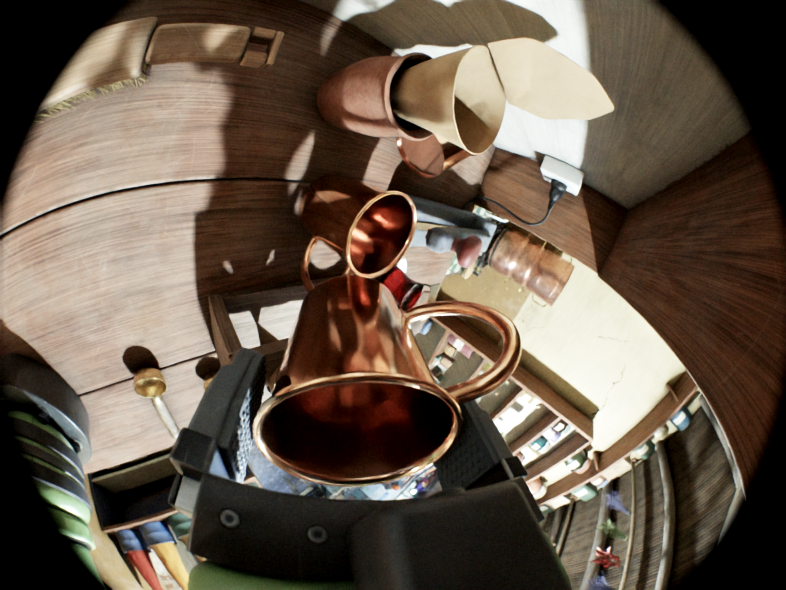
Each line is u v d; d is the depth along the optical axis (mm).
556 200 356
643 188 170
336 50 131
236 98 111
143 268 126
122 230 94
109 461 105
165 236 133
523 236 968
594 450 983
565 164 297
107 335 107
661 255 116
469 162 406
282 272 261
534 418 1287
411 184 334
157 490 635
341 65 147
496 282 1340
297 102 151
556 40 59
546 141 262
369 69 110
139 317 137
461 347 1443
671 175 94
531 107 109
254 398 70
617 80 56
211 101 97
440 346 1480
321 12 88
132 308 127
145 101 53
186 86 72
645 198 187
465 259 280
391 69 99
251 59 69
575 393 1087
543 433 1142
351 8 85
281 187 199
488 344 1393
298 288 279
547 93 86
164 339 171
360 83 117
